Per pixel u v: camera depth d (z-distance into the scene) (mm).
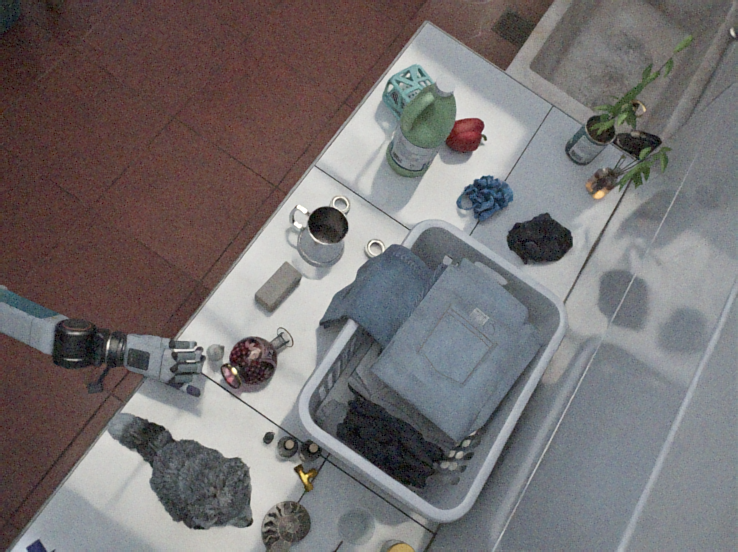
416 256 1404
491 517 1215
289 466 1446
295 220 1621
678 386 888
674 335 993
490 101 1825
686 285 1065
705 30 2273
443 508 1289
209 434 1437
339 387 1509
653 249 1314
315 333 1544
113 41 2738
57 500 1348
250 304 1539
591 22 2292
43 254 2428
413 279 1397
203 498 1234
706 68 2077
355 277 1544
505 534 1109
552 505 1014
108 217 2511
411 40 1840
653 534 747
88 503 1356
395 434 1304
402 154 1630
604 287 1451
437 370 1296
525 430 1342
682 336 967
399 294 1379
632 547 768
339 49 2916
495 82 1847
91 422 2284
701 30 2300
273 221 1610
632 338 1132
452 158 1750
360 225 1646
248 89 2779
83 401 2300
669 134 1974
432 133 1538
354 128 1726
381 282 1368
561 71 2209
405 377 1297
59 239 2455
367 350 1460
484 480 1291
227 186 2632
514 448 1335
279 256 1586
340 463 1466
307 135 2761
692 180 1357
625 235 1550
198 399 1455
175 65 2754
